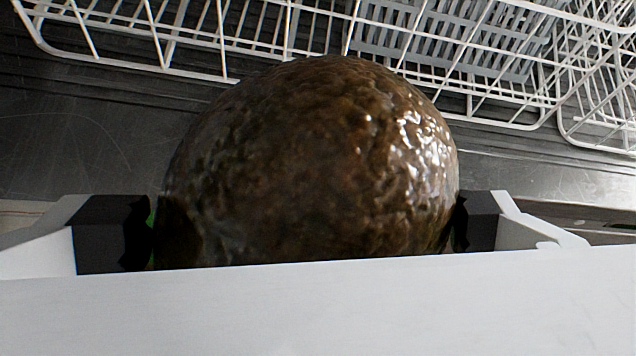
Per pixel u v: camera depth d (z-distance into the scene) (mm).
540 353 78
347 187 110
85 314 71
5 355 63
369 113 116
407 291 86
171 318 73
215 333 71
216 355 68
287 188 107
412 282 89
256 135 110
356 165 111
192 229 110
